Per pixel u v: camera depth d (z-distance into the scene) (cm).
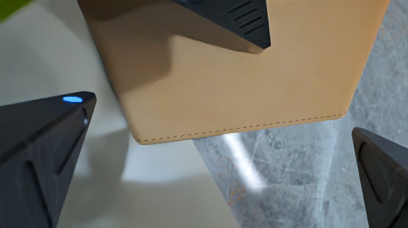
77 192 33.7
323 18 12.8
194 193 37.4
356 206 44.1
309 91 15.9
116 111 34.5
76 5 33.0
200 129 16.5
